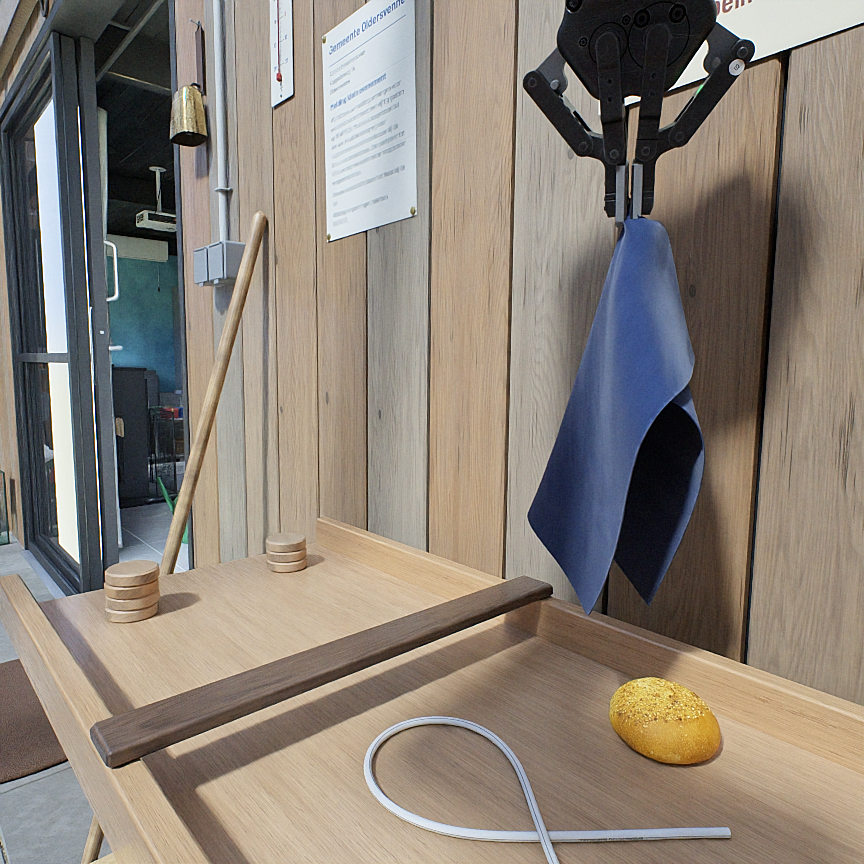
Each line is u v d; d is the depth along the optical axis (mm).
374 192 853
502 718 471
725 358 518
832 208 453
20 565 3058
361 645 480
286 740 441
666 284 387
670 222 545
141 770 350
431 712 478
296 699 495
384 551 793
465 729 457
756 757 427
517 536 703
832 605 471
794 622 491
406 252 812
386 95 819
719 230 515
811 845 349
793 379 480
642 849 345
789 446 485
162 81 2914
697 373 537
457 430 765
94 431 2374
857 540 456
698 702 435
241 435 1222
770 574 502
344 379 941
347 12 873
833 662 473
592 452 422
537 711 481
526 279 668
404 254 816
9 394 3332
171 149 4398
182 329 1415
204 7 1214
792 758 426
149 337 7560
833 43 446
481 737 447
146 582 638
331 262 945
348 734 449
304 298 1011
